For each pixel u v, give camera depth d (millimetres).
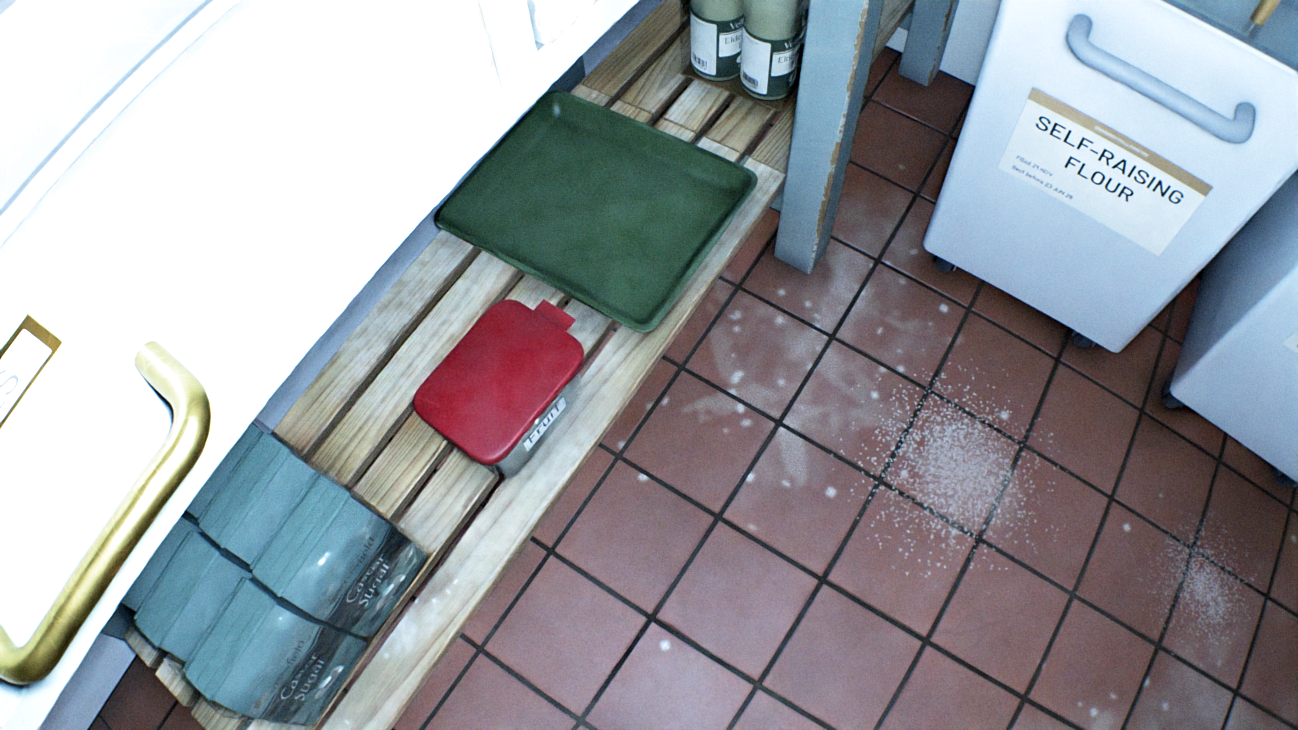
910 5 1142
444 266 983
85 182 164
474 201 1015
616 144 1043
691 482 996
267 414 991
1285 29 674
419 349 935
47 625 171
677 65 1103
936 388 1022
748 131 1039
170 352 209
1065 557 909
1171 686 818
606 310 902
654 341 914
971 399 1011
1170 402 941
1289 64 470
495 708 895
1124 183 694
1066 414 989
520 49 298
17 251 155
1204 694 806
